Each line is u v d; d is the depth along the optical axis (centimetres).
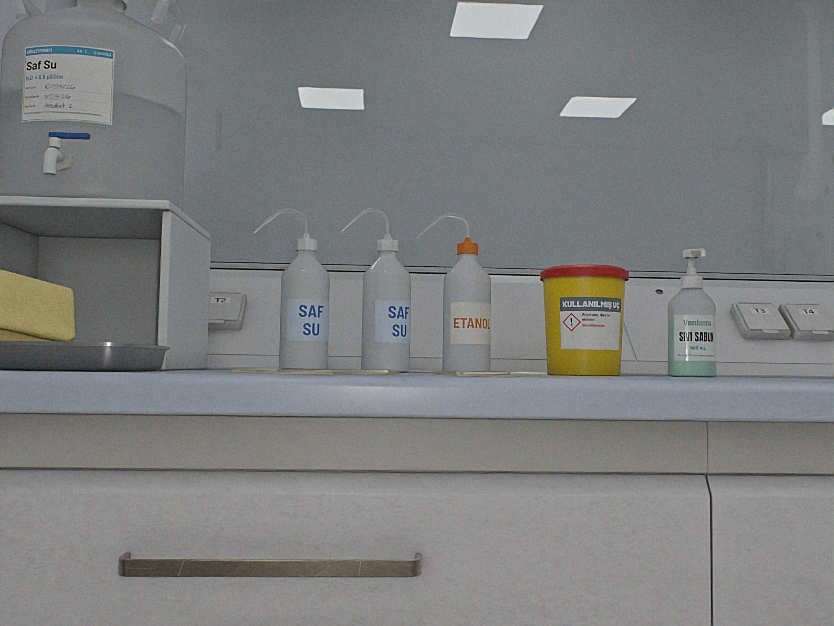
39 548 82.8
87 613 82.7
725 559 86.7
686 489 87.4
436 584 84.8
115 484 84.1
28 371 81.4
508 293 154.6
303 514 84.5
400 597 84.5
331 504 84.7
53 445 84.3
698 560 86.5
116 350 85.6
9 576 82.5
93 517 83.3
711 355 127.7
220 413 81.4
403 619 84.4
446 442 86.6
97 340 132.5
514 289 155.7
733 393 84.3
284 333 125.4
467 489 86.0
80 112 108.3
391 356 123.7
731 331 149.2
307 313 124.6
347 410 82.0
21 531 82.8
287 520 84.4
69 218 116.1
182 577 83.4
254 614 83.6
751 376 140.7
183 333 117.1
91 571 83.0
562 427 87.4
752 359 143.6
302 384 81.9
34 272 131.4
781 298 157.7
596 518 86.2
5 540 82.7
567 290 124.3
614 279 124.4
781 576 86.9
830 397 84.9
